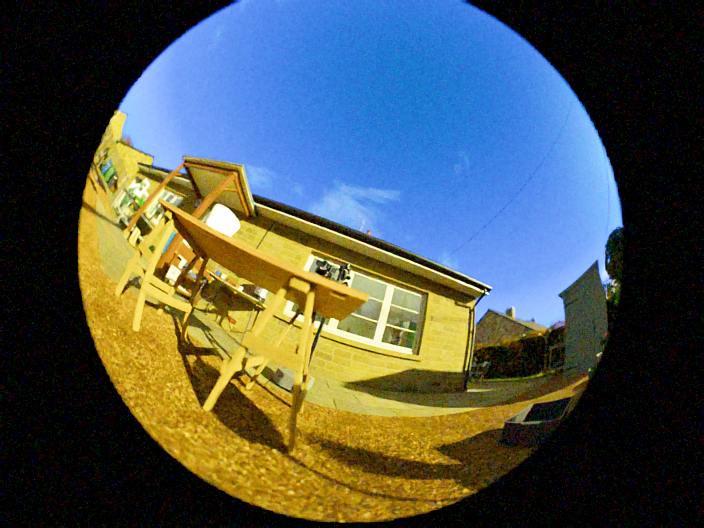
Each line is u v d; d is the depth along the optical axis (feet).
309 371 7.447
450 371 8.382
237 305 8.178
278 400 2.590
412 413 3.597
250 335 1.620
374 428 2.337
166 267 4.722
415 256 10.481
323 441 1.492
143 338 1.016
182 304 2.476
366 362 8.186
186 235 2.647
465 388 7.359
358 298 2.055
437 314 10.419
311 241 11.274
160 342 1.457
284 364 1.544
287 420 1.834
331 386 5.655
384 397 5.617
